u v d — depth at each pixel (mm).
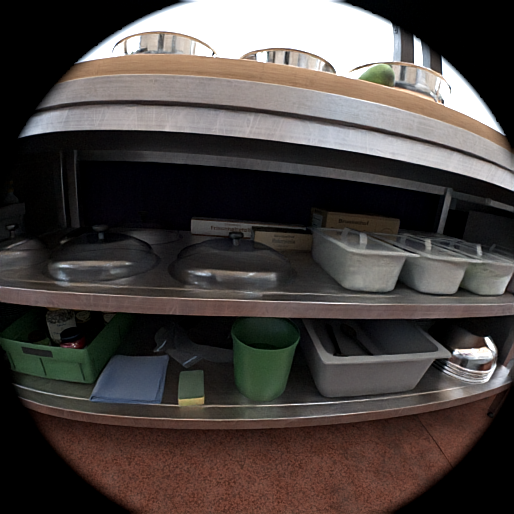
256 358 559
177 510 479
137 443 636
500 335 897
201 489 542
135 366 672
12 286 402
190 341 813
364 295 529
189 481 558
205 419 546
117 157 912
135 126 346
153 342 802
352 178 1040
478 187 848
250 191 1058
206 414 560
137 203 1023
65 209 941
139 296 431
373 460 644
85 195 982
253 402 609
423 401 634
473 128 418
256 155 857
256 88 334
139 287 468
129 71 336
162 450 630
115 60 326
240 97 336
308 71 366
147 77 312
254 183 1048
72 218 950
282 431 733
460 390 670
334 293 526
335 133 380
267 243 841
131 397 565
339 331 967
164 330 794
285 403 614
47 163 888
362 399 640
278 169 997
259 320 714
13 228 502
